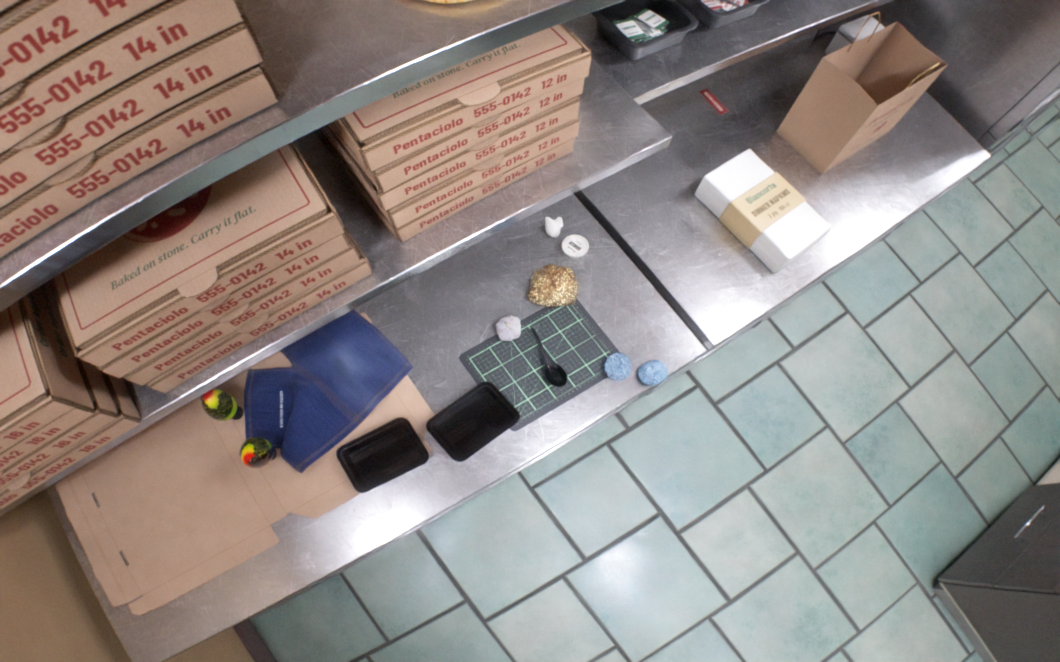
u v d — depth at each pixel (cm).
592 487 216.4
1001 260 254.8
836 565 207.8
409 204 84.3
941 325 242.1
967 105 169.2
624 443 222.1
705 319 143.4
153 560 119.5
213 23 39.8
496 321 141.6
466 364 137.7
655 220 151.9
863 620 200.4
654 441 222.6
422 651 194.5
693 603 202.8
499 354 138.8
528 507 213.4
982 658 193.0
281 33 54.2
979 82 160.2
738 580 205.8
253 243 69.7
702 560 208.2
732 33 121.2
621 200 153.5
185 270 68.3
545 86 76.3
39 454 71.2
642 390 137.2
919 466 221.0
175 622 115.3
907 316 242.9
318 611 197.5
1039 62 138.5
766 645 197.5
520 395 135.8
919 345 238.6
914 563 207.8
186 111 45.5
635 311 143.5
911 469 220.6
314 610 197.6
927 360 236.4
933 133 166.9
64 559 126.1
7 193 40.4
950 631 198.2
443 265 146.0
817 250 150.8
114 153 44.4
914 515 214.3
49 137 39.1
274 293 79.6
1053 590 139.9
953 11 152.6
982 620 180.2
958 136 167.3
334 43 53.7
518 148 87.9
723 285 146.5
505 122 80.1
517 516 212.2
